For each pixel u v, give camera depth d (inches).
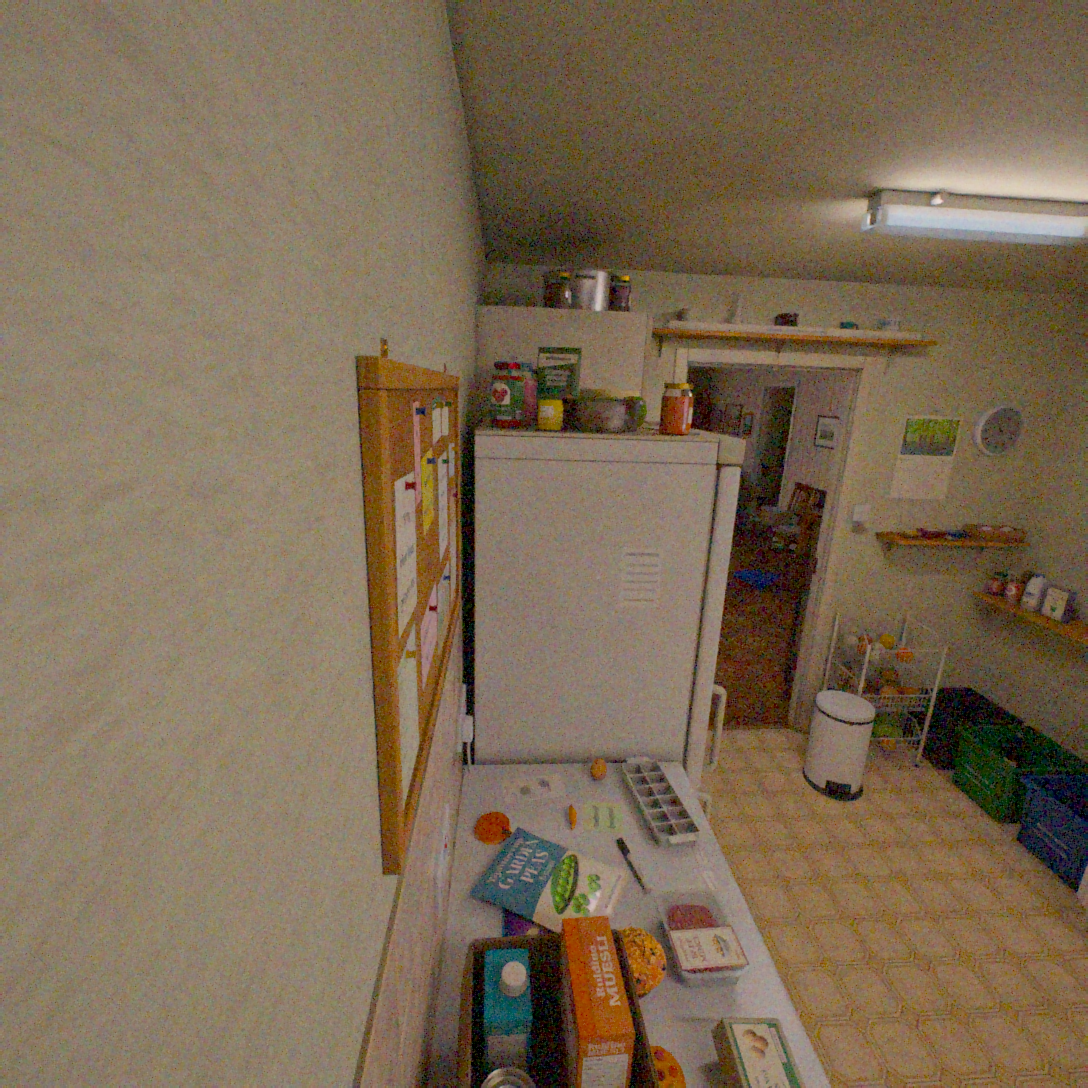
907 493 112.04
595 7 31.12
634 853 46.39
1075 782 95.39
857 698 108.20
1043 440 109.77
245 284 8.57
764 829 97.32
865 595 117.97
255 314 8.93
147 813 6.40
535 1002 33.20
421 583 24.75
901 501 112.81
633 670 55.59
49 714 4.99
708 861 45.87
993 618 120.31
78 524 5.29
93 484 5.47
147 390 6.27
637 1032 28.06
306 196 11.09
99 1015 5.67
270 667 9.73
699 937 37.40
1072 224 57.76
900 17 31.01
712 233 73.52
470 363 61.96
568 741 57.28
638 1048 27.85
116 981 5.92
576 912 39.20
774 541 266.15
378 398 15.13
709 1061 32.08
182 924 7.14
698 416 370.96
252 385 8.87
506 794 52.57
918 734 119.78
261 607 9.33
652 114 42.80
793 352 103.36
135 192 6.02
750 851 92.49
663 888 43.21
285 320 10.14
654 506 51.17
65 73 5.05
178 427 6.88
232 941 8.50
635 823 49.63
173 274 6.73
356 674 15.50
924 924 80.67
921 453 109.98
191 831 7.32
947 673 124.66
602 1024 25.48
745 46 34.08
